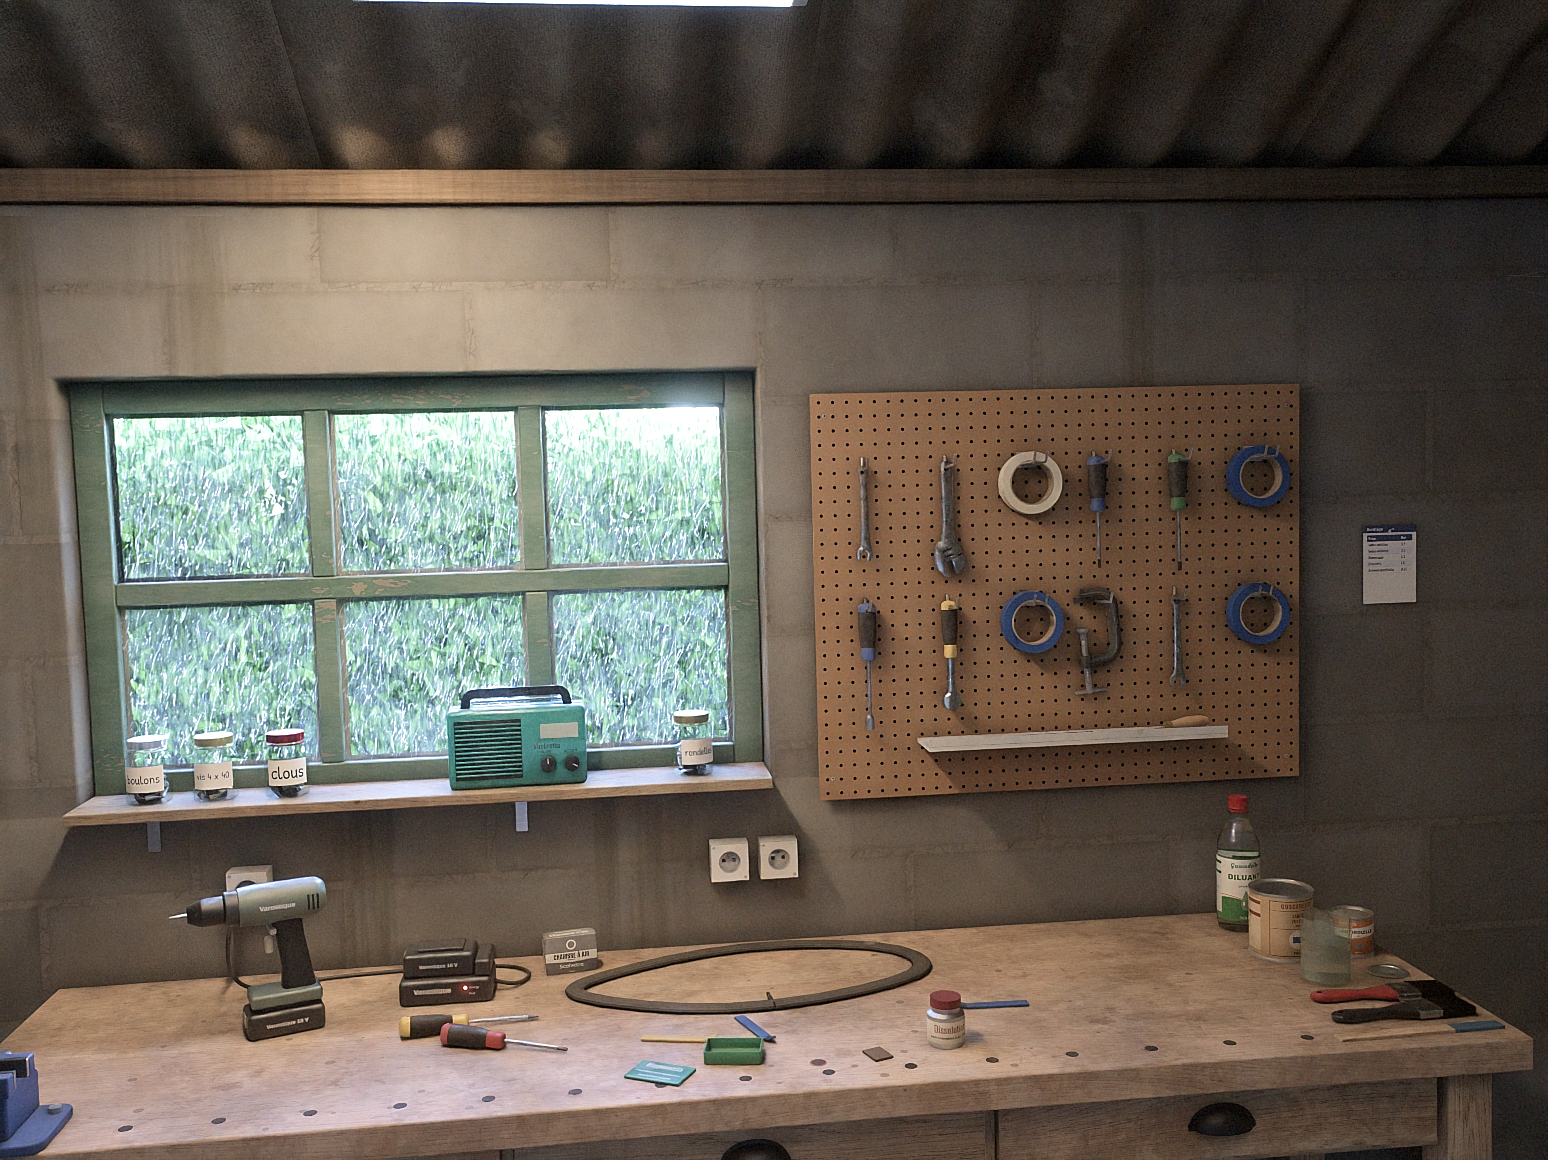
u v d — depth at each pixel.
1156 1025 2.183
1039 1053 2.089
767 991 2.367
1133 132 2.557
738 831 2.611
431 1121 1.925
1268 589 2.638
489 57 2.293
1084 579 2.630
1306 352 2.674
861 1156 2.058
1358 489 2.705
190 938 2.509
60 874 2.476
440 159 2.467
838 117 2.469
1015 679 2.628
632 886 2.596
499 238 2.486
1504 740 2.777
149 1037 2.250
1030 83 2.451
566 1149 2.006
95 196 2.383
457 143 2.411
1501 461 2.735
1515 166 2.675
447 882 2.555
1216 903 2.731
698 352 2.540
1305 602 2.709
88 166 2.466
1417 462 2.715
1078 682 2.643
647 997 2.355
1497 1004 2.815
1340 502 2.703
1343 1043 2.101
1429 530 2.728
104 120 2.305
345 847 2.530
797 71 2.339
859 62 2.332
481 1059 2.122
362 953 2.547
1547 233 2.712
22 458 2.420
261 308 2.448
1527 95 2.564
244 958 2.523
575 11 2.181
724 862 2.585
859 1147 2.057
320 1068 2.108
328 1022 2.288
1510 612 2.759
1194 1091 2.052
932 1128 2.068
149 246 2.419
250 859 2.512
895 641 2.596
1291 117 2.584
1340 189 2.635
